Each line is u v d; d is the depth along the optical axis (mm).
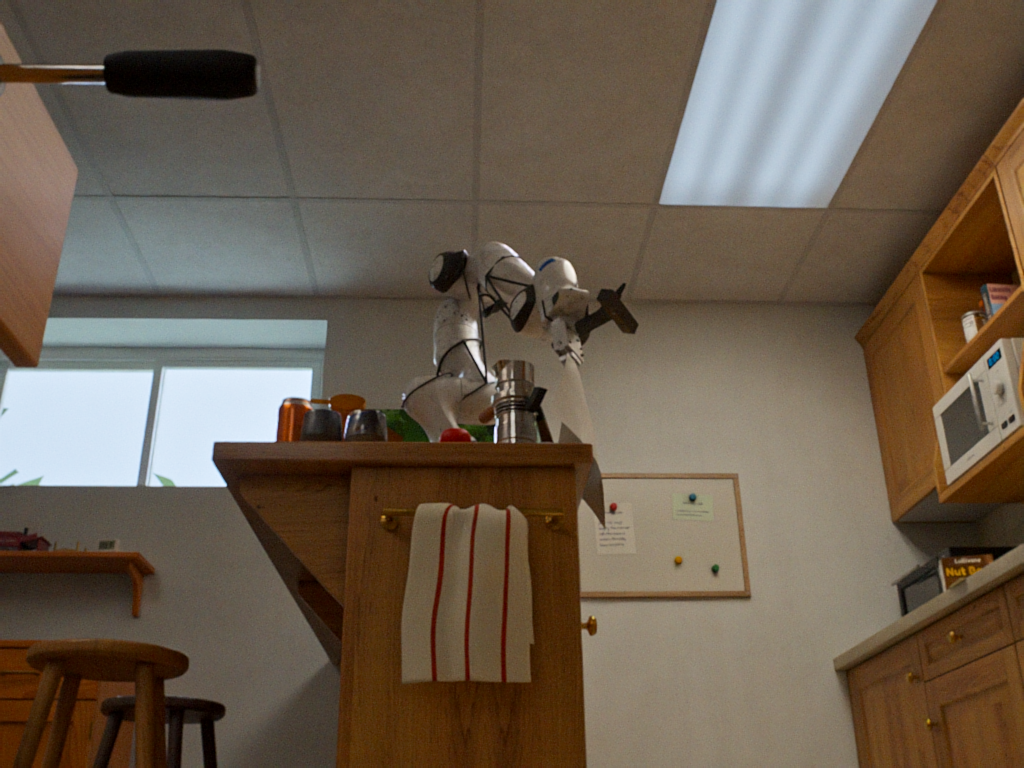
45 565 3502
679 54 2922
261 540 2216
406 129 3199
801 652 3618
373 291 4075
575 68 2968
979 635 2666
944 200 3574
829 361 4113
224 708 2684
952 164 3391
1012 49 2909
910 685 3076
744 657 3600
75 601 3558
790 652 3616
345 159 3327
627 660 3575
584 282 4040
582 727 1663
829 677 3586
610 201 3559
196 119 3135
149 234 3687
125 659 1982
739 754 3461
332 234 3711
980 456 3009
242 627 3553
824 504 3856
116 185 3423
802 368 4093
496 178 3432
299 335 4178
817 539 3797
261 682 3479
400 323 4083
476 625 1637
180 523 3695
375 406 3926
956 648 2796
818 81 3028
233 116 3127
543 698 1679
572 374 2022
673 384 4033
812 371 4090
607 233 3735
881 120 3188
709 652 3601
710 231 3733
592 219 3654
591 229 3711
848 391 4061
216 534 3686
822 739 3496
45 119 771
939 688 2876
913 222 3695
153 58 670
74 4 2706
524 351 4059
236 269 3910
